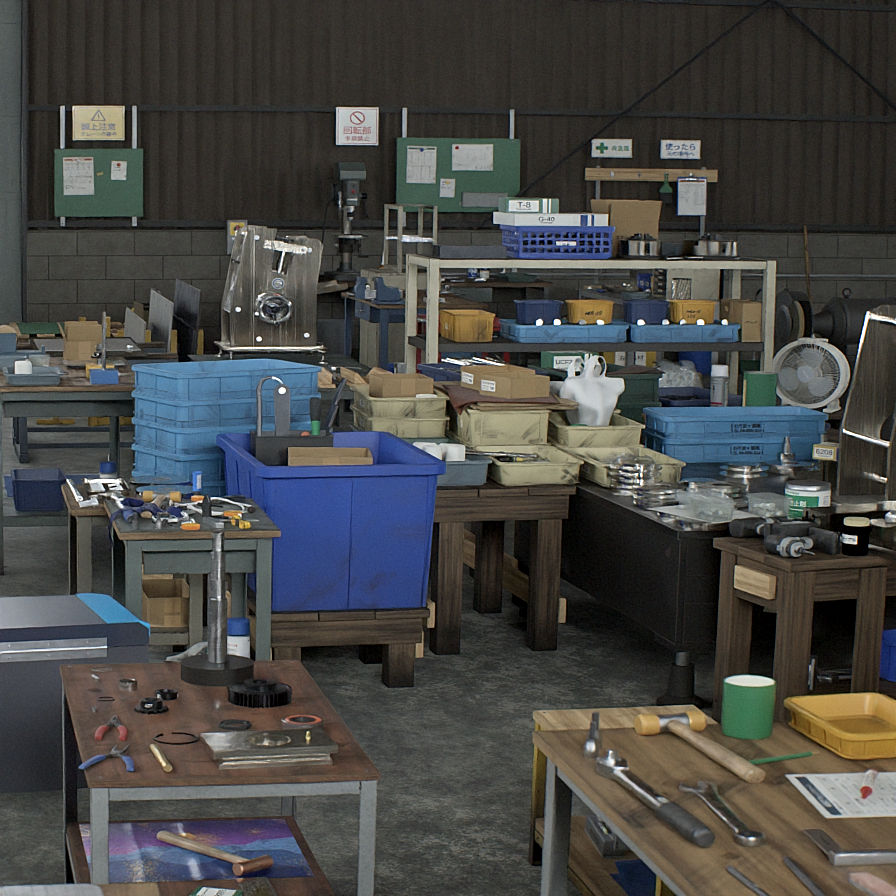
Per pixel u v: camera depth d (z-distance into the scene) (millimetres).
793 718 3433
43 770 5726
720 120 16777
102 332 8691
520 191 16734
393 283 14164
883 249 16957
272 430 7807
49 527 9804
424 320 12333
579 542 7307
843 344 10900
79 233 16350
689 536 6416
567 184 16749
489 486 7276
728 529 6421
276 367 8116
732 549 6186
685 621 6468
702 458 7833
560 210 16761
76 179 16284
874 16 16794
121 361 9392
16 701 5681
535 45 16575
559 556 7309
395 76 16516
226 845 4808
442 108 16479
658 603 6603
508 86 16586
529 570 7376
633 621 7811
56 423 13518
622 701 6658
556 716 5018
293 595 6776
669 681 6575
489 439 7717
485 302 16716
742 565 6183
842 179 16954
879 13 16774
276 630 6774
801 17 16709
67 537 9550
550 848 3431
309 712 4515
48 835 5351
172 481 7061
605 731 3453
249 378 7736
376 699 6710
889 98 16903
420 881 4997
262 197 16537
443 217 16693
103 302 16443
